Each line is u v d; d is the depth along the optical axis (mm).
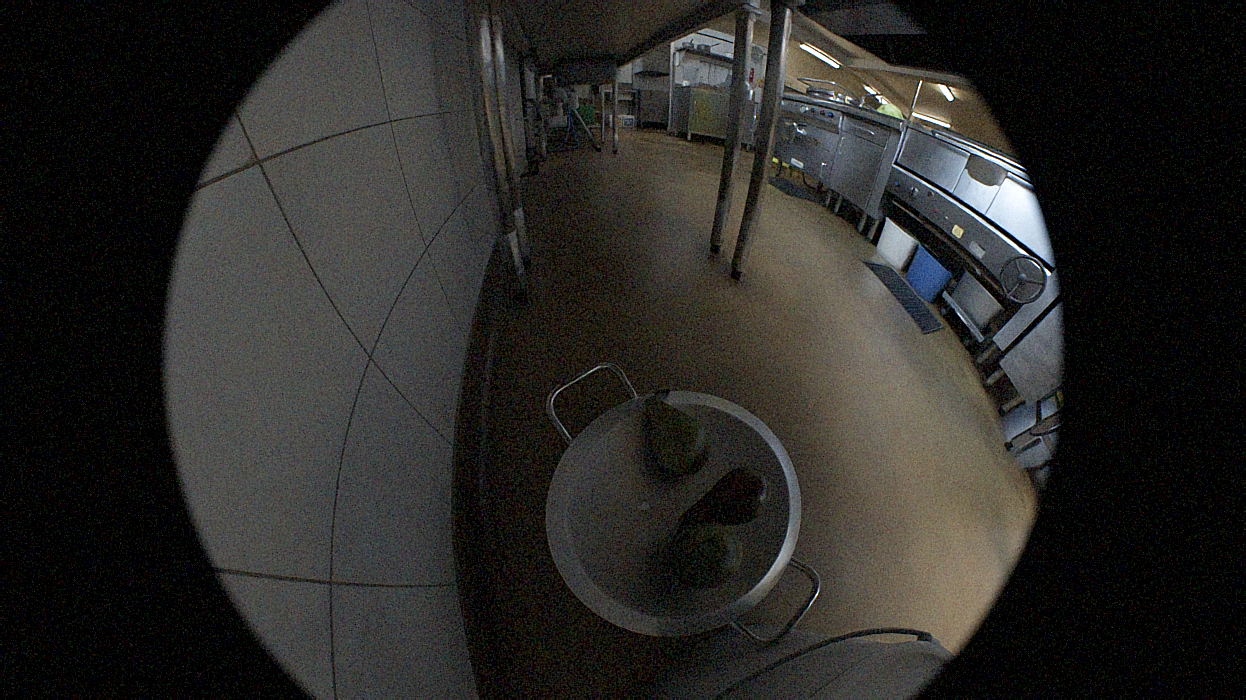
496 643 217
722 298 681
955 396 439
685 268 761
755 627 222
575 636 250
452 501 295
